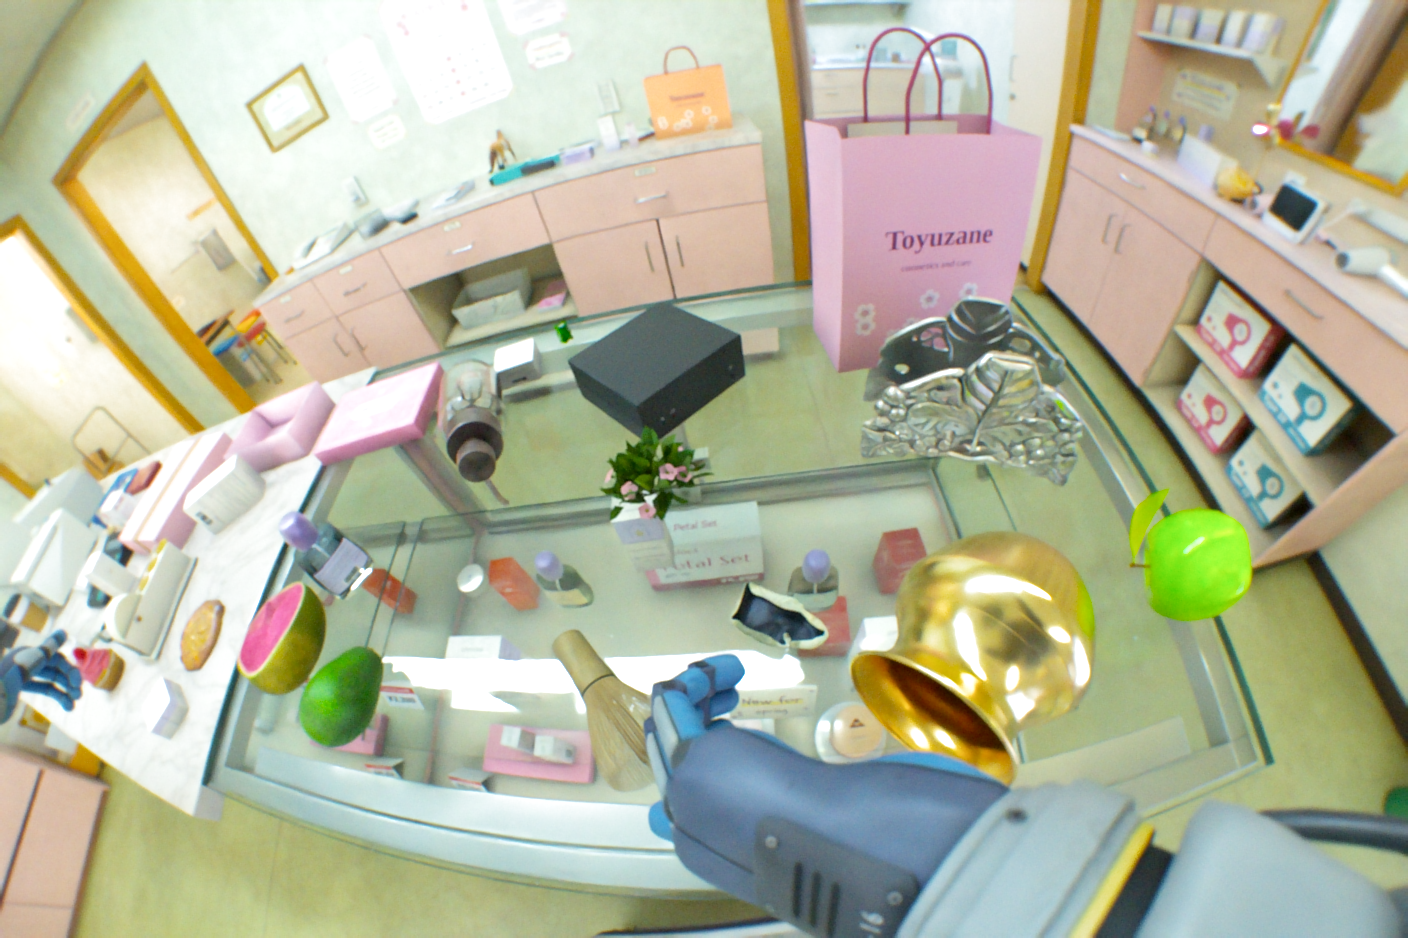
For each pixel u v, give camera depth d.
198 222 2.804
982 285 0.355
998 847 0.058
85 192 1.267
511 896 0.942
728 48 1.197
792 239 1.776
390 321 1.661
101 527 0.733
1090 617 0.167
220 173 1.372
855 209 0.309
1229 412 0.907
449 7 1.045
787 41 1.149
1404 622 0.421
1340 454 0.582
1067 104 1.116
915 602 0.219
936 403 0.303
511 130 1.441
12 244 1.253
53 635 0.253
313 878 1.010
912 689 0.242
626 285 1.567
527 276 1.822
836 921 0.078
